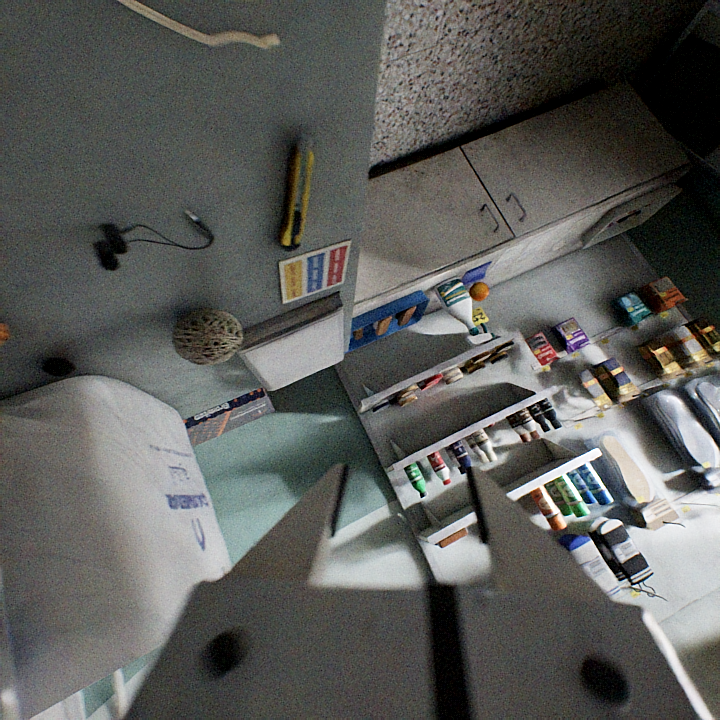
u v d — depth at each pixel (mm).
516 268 1852
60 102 254
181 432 716
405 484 1624
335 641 76
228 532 1544
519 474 1676
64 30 228
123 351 509
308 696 69
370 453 1669
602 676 69
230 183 350
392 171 1602
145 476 513
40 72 239
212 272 443
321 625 78
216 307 507
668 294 1892
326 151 364
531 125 1719
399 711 66
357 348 1776
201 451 1618
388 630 77
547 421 1753
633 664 72
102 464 482
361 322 1473
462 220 1564
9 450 474
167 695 71
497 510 135
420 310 1639
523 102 1748
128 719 68
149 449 557
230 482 1594
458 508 1616
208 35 253
